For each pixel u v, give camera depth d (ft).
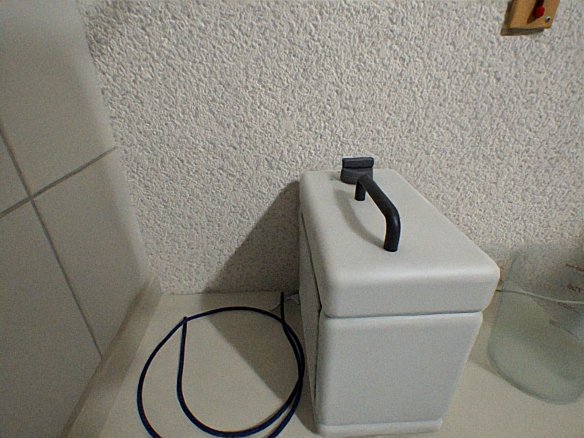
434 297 0.710
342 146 1.332
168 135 1.279
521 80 1.235
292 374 1.234
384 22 1.121
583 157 1.403
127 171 1.344
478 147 1.360
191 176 1.367
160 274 1.614
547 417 1.073
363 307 0.715
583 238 1.619
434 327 0.758
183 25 1.099
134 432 1.053
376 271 0.689
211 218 1.470
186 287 1.662
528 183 1.454
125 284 1.322
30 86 0.839
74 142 1.016
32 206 0.832
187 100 1.218
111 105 1.215
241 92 1.212
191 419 1.073
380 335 0.763
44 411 0.849
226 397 1.155
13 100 0.783
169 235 1.505
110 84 1.179
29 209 0.822
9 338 0.747
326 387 0.861
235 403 1.135
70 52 1.012
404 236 0.807
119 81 1.175
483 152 1.372
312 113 1.261
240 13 1.089
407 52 1.170
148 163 1.331
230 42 1.130
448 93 1.247
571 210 1.534
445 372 0.844
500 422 1.061
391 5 1.097
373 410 0.915
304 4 1.085
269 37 1.128
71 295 0.976
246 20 1.100
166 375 1.240
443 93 1.246
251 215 1.472
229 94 1.214
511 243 1.615
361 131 1.305
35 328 0.828
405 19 1.119
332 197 1.036
